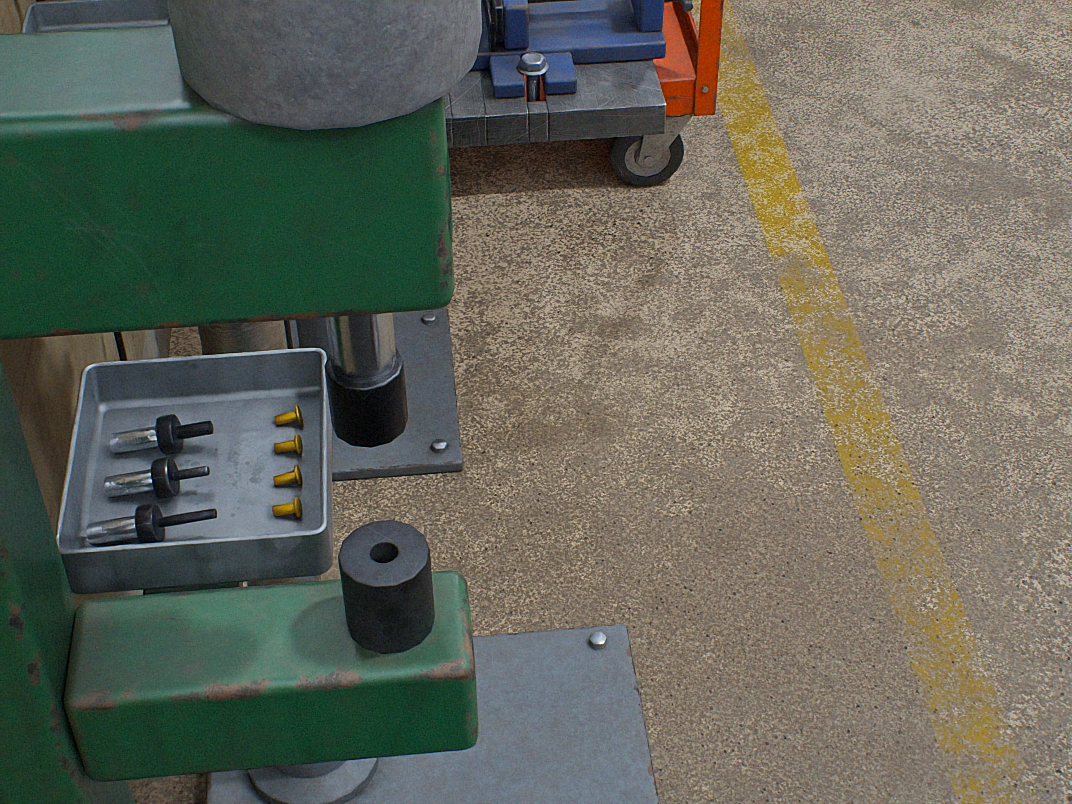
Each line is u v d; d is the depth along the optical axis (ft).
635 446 7.493
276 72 1.793
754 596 6.812
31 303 2.040
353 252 2.037
